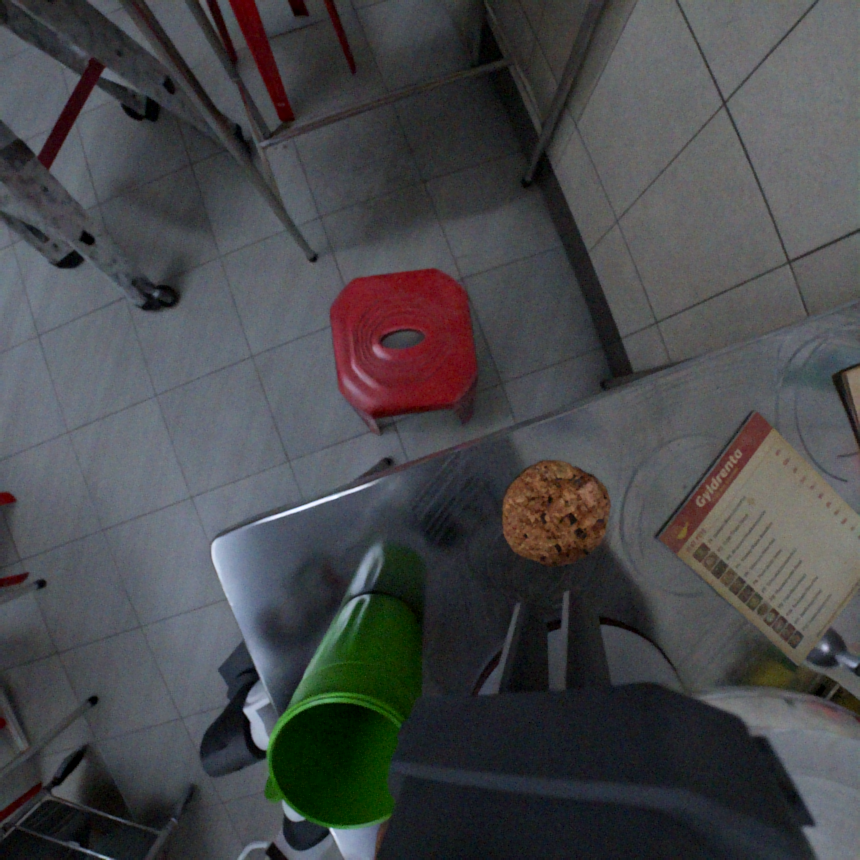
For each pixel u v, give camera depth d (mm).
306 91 974
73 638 973
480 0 786
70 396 969
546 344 988
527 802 63
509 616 236
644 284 728
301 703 136
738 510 235
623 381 867
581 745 66
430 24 979
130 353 972
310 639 234
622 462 237
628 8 500
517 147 984
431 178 981
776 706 109
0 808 972
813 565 236
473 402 773
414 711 104
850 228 355
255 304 976
